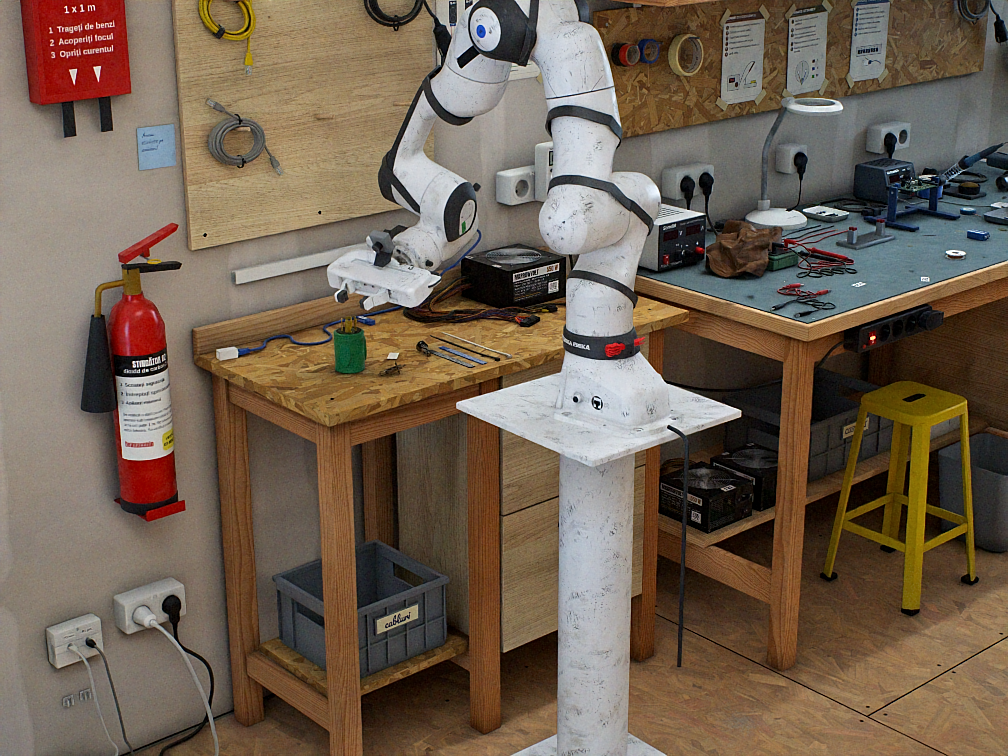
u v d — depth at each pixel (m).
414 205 2.903
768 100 4.047
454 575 3.390
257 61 3.066
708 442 4.260
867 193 4.258
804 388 3.383
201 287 3.128
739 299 3.457
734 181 4.070
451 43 2.741
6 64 2.763
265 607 3.426
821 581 3.998
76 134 2.879
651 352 3.399
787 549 3.496
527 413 2.748
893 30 4.307
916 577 3.815
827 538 4.227
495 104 2.784
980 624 3.789
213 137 3.016
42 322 2.927
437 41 3.287
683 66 3.818
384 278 2.848
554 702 3.474
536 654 3.667
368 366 3.065
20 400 2.936
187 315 3.123
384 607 3.189
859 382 4.226
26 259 2.876
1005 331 4.281
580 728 2.918
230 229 3.119
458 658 3.377
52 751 3.167
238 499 3.225
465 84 2.737
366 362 3.086
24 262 2.875
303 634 3.269
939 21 4.431
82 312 2.974
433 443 3.342
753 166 4.104
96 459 3.070
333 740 3.124
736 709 3.444
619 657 2.883
